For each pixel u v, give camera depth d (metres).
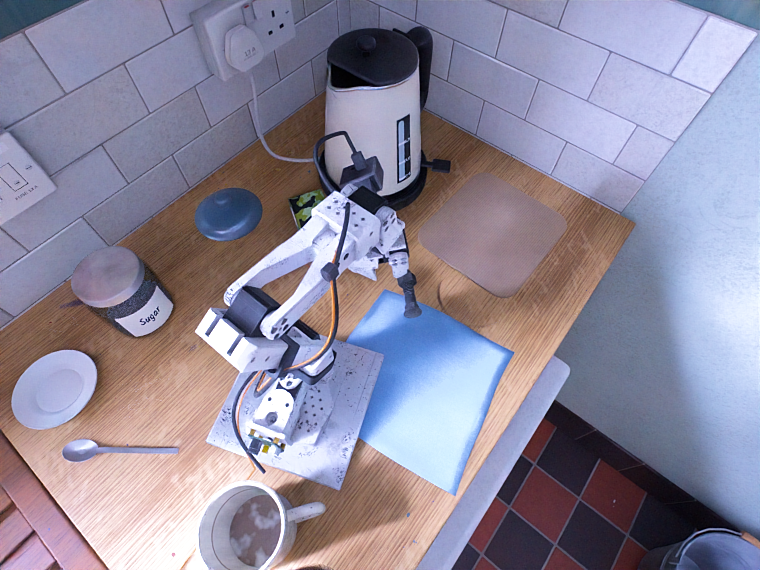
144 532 0.480
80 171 0.564
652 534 1.266
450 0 0.650
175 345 0.589
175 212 0.702
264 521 0.481
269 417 0.467
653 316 0.831
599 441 1.293
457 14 0.658
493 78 0.694
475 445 0.530
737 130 0.533
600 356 1.023
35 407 0.538
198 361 0.578
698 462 1.059
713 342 0.780
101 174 0.589
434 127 0.809
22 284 0.587
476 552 1.239
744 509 1.069
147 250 0.665
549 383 0.630
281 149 0.775
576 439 1.389
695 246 0.676
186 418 0.541
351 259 0.377
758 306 0.676
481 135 0.789
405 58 0.551
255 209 0.556
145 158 0.629
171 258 0.658
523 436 0.593
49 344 0.587
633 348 0.929
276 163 0.758
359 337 0.597
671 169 0.618
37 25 0.445
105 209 0.624
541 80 0.646
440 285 0.641
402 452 0.524
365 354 0.574
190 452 0.522
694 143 0.575
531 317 0.617
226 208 0.543
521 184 0.741
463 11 0.649
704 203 0.621
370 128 0.582
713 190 0.601
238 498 0.462
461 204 0.714
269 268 0.353
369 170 0.459
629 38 0.534
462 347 0.592
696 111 0.541
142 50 0.541
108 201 0.621
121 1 0.493
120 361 0.577
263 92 0.739
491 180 0.741
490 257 0.663
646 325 0.858
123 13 0.501
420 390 0.562
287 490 0.503
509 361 0.584
